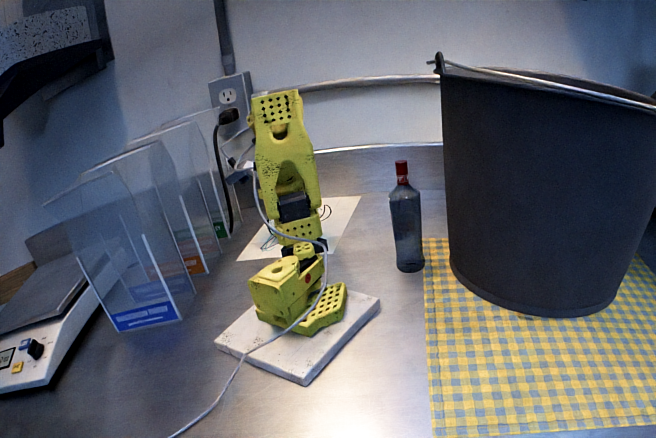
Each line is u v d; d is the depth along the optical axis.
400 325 0.460
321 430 0.373
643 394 0.402
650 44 0.446
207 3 0.346
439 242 0.577
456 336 0.448
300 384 0.403
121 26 0.318
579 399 0.396
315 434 0.370
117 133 0.501
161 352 0.443
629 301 0.501
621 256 0.404
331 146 0.638
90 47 0.294
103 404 0.393
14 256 0.629
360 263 0.543
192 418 0.381
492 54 0.502
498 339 0.446
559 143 0.288
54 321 0.426
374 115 0.595
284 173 0.477
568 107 0.257
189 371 0.421
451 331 0.453
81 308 0.464
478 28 0.460
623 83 0.526
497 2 0.416
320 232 0.418
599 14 0.414
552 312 0.463
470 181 0.370
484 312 0.474
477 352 0.433
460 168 0.371
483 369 0.418
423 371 0.417
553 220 0.356
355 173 0.671
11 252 0.616
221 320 0.475
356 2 0.407
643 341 0.453
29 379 0.393
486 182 0.356
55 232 0.610
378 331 0.454
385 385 0.405
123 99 0.447
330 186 0.688
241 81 0.471
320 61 0.493
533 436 0.370
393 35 0.467
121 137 0.512
